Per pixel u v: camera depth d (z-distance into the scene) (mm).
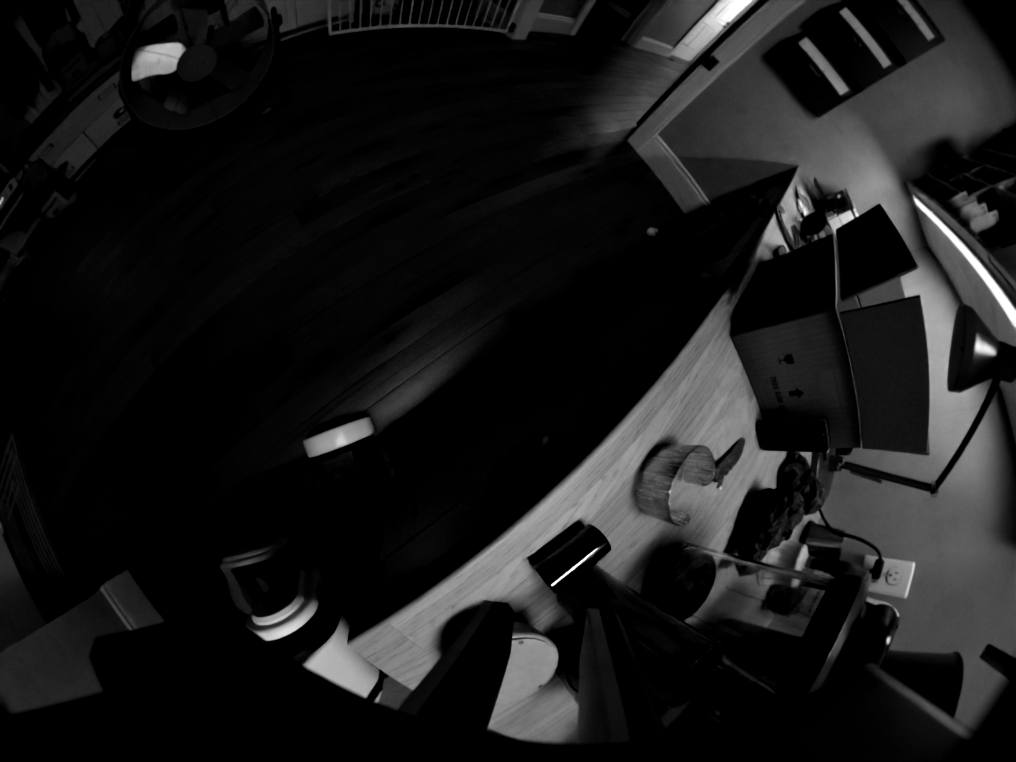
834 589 71
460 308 981
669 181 1380
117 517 476
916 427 90
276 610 227
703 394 244
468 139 1083
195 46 291
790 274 251
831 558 243
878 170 385
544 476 217
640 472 212
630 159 1373
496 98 1170
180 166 683
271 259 813
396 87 1024
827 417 195
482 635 52
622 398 247
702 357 249
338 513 630
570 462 210
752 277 310
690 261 1200
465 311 985
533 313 1054
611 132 1373
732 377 263
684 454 188
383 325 904
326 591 345
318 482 645
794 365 212
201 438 678
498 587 172
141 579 463
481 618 61
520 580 176
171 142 541
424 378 922
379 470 715
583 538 173
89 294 499
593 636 50
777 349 224
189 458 652
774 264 307
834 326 157
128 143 494
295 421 791
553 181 1171
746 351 259
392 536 351
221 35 352
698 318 276
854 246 155
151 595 466
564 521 190
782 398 241
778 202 451
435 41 1141
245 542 555
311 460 791
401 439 879
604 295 1157
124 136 458
